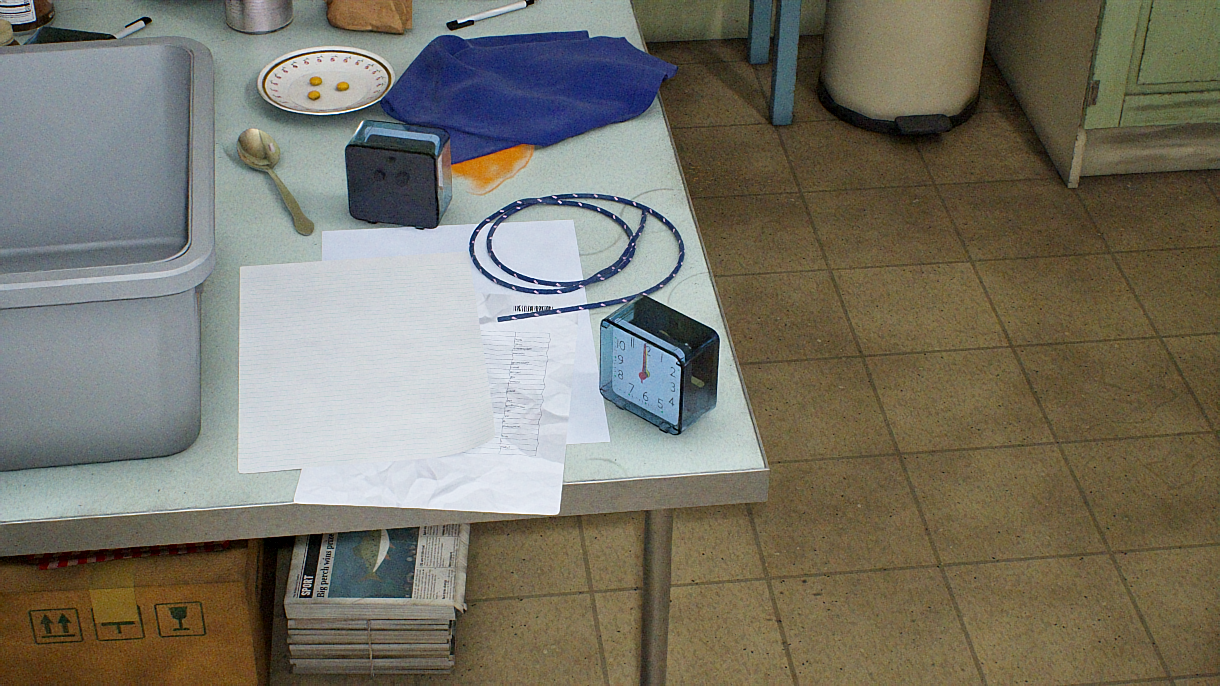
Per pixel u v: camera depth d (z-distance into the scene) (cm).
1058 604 259.3
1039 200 337.2
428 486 161.1
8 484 160.8
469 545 266.9
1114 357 302.1
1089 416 290.6
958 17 342.6
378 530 249.2
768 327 307.2
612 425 167.8
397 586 241.0
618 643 252.6
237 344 176.2
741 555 266.0
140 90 180.0
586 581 261.6
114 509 158.5
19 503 159.0
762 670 249.2
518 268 186.1
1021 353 302.7
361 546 246.7
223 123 206.6
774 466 280.7
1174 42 323.8
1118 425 289.0
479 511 158.8
